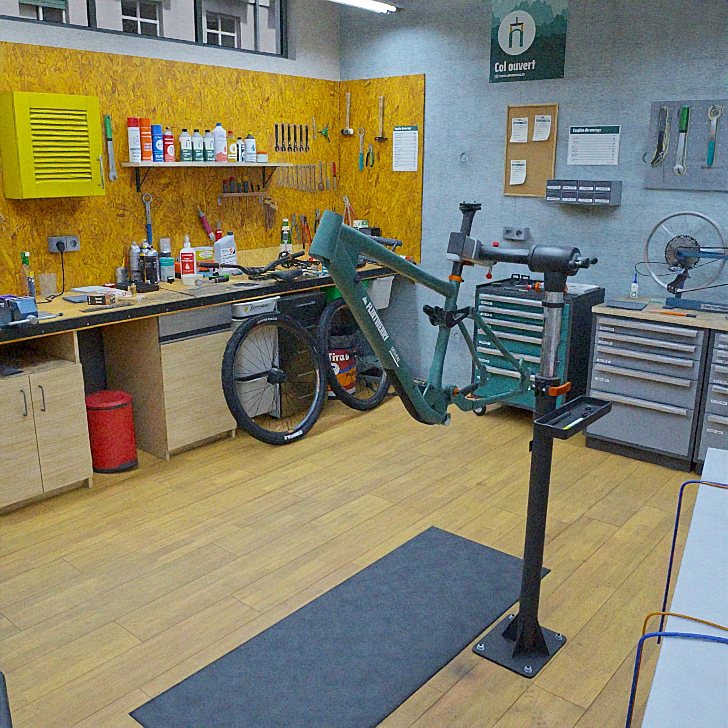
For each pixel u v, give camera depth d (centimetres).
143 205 419.3
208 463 378.3
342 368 476.4
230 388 376.7
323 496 341.3
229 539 301.1
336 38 513.1
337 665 223.8
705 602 111.1
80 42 372.5
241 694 210.8
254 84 464.8
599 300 420.8
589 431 395.2
